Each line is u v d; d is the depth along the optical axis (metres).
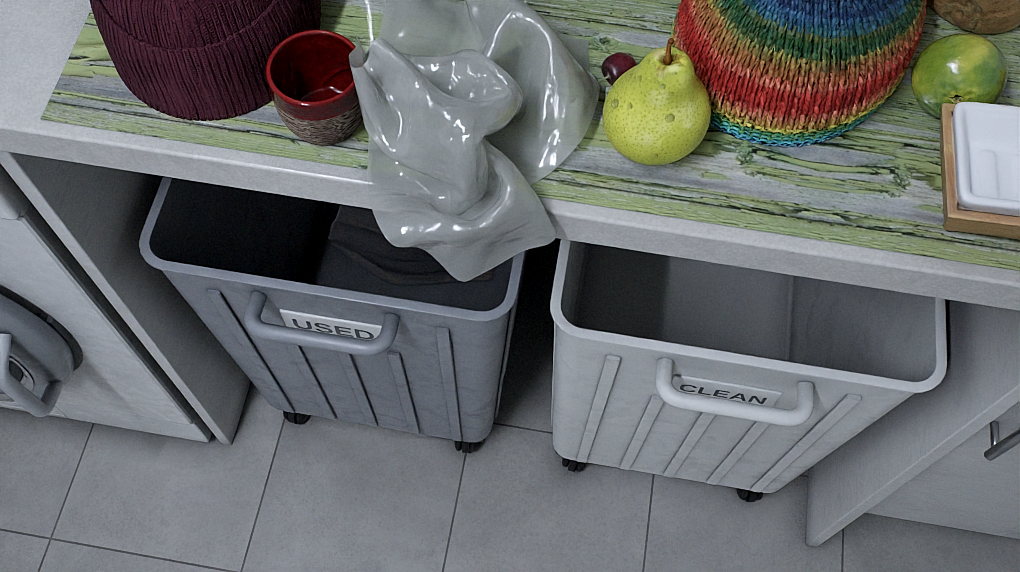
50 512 1.546
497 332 1.113
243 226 1.351
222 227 1.279
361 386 1.339
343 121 0.723
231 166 0.751
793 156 0.756
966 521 1.437
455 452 1.599
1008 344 0.956
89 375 1.357
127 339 1.221
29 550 1.520
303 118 0.710
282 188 0.768
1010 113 0.719
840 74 0.694
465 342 1.129
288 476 1.577
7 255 1.031
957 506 1.385
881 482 1.247
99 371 1.333
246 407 1.627
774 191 0.742
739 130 0.749
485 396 1.317
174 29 0.693
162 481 1.571
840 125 0.740
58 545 1.524
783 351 1.598
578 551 1.532
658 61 0.674
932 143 0.763
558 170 0.747
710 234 0.726
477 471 1.586
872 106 0.742
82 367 1.330
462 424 1.439
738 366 1.054
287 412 1.583
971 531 1.555
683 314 1.624
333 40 0.729
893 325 1.170
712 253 0.744
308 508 1.555
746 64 0.698
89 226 1.018
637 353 1.070
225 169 0.757
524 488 1.575
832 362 1.371
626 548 1.535
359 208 1.667
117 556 1.518
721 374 1.083
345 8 0.813
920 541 1.547
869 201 0.739
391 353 1.201
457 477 1.581
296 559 1.521
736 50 0.696
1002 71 0.725
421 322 1.096
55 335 1.195
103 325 1.170
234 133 0.757
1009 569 1.530
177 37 0.697
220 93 0.741
